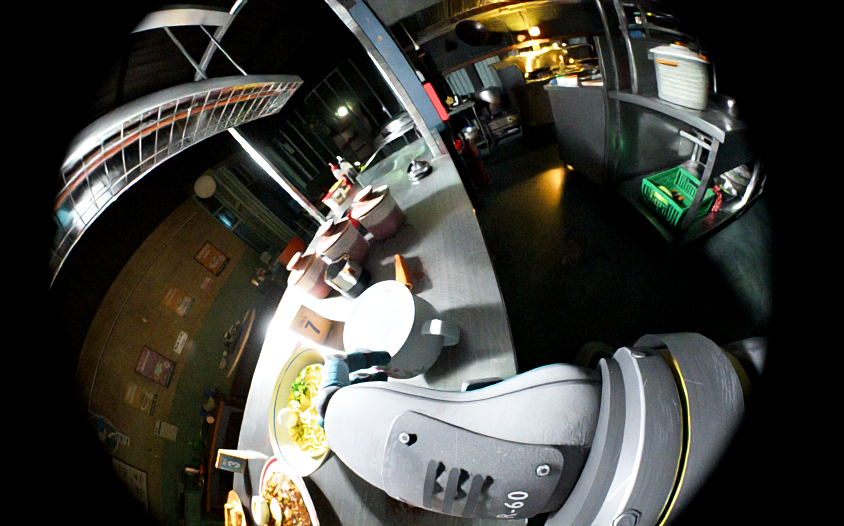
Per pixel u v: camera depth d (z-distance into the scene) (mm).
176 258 1304
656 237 579
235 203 2193
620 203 852
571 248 967
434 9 1048
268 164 603
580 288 811
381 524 84
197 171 1647
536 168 1596
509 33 2212
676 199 411
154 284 961
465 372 173
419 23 1288
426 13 1111
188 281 1427
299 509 95
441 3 962
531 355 788
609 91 399
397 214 406
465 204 347
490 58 1869
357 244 403
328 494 124
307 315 308
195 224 1615
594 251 854
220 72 892
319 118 2748
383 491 115
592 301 731
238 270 2195
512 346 164
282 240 2851
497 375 154
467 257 267
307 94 2340
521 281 1067
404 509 94
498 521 57
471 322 205
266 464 166
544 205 1285
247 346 1418
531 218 1292
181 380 950
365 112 4422
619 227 796
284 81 277
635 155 608
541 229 1185
